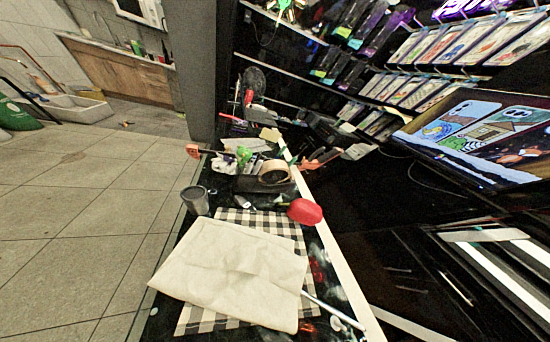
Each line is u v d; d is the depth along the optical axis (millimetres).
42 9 1420
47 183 981
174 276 170
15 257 681
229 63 919
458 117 548
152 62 1826
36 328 556
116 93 2208
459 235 529
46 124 1403
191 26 952
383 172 848
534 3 564
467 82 686
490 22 628
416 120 676
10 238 725
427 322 556
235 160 379
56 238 776
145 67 1893
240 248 207
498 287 443
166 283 162
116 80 2004
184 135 1987
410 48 925
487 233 477
